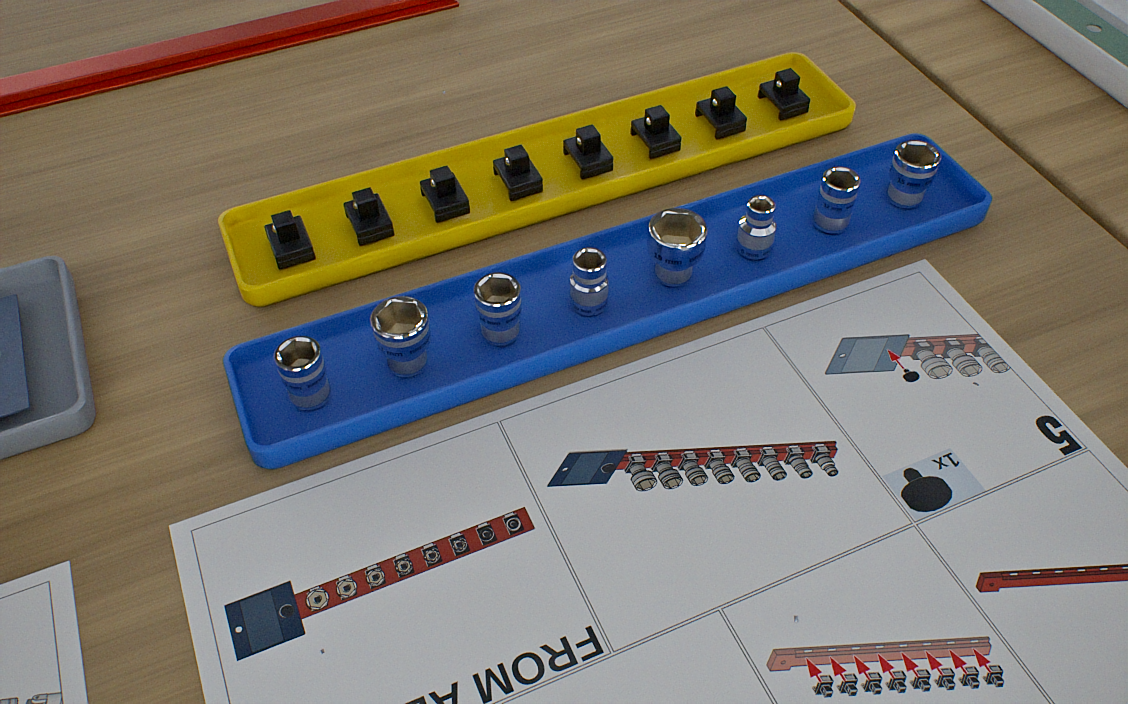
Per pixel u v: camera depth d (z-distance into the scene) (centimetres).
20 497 40.0
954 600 36.4
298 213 50.2
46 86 56.9
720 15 62.1
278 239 47.6
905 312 45.6
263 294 45.8
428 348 44.4
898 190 49.1
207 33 60.0
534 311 45.7
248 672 35.1
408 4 62.4
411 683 34.7
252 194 51.8
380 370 43.6
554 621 36.1
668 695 34.3
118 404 43.0
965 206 49.8
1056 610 36.1
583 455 40.8
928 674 34.6
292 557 38.0
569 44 60.3
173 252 49.0
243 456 41.1
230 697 34.5
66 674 35.1
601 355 44.0
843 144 53.7
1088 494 39.2
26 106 56.5
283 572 37.6
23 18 63.1
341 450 41.2
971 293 46.4
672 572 37.3
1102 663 34.8
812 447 40.9
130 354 44.8
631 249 48.2
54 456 41.3
